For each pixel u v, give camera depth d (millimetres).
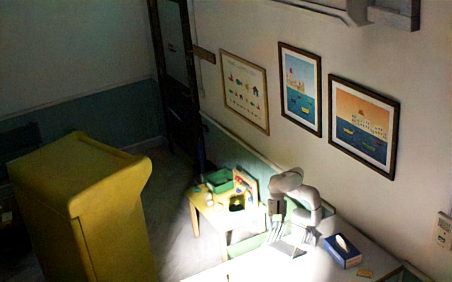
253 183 3761
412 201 2390
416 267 2486
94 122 5603
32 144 5197
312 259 2694
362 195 2770
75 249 2941
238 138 4059
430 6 1929
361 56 2435
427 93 2100
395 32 2167
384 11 2103
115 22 5297
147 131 5986
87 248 2954
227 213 3878
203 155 4669
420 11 1989
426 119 2151
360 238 2808
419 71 2105
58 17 4965
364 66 2438
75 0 4987
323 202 3147
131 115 5803
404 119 2286
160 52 5246
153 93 5839
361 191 2768
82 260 2949
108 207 3036
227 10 3588
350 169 2807
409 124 2264
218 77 4087
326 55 2697
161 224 4647
